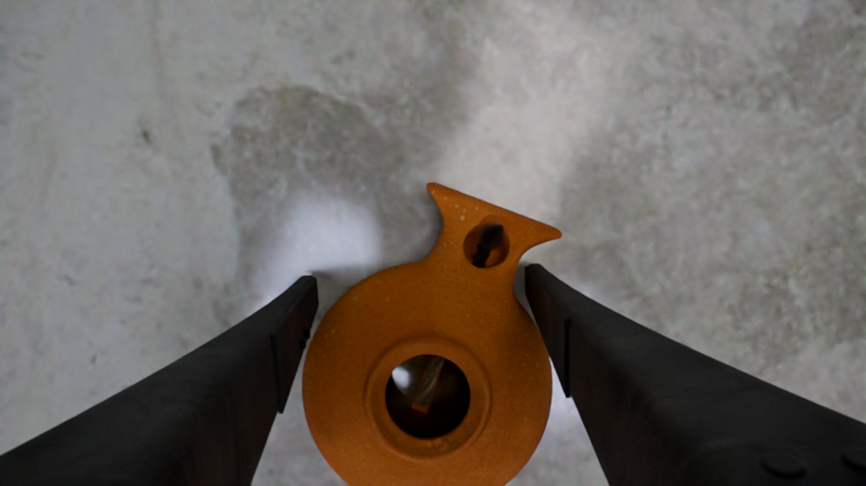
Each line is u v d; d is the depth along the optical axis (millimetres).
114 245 209
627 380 108
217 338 139
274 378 145
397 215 210
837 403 213
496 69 209
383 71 208
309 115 208
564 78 209
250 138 208
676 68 209
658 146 210
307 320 182
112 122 208
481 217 188
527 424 186
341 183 209
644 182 210
